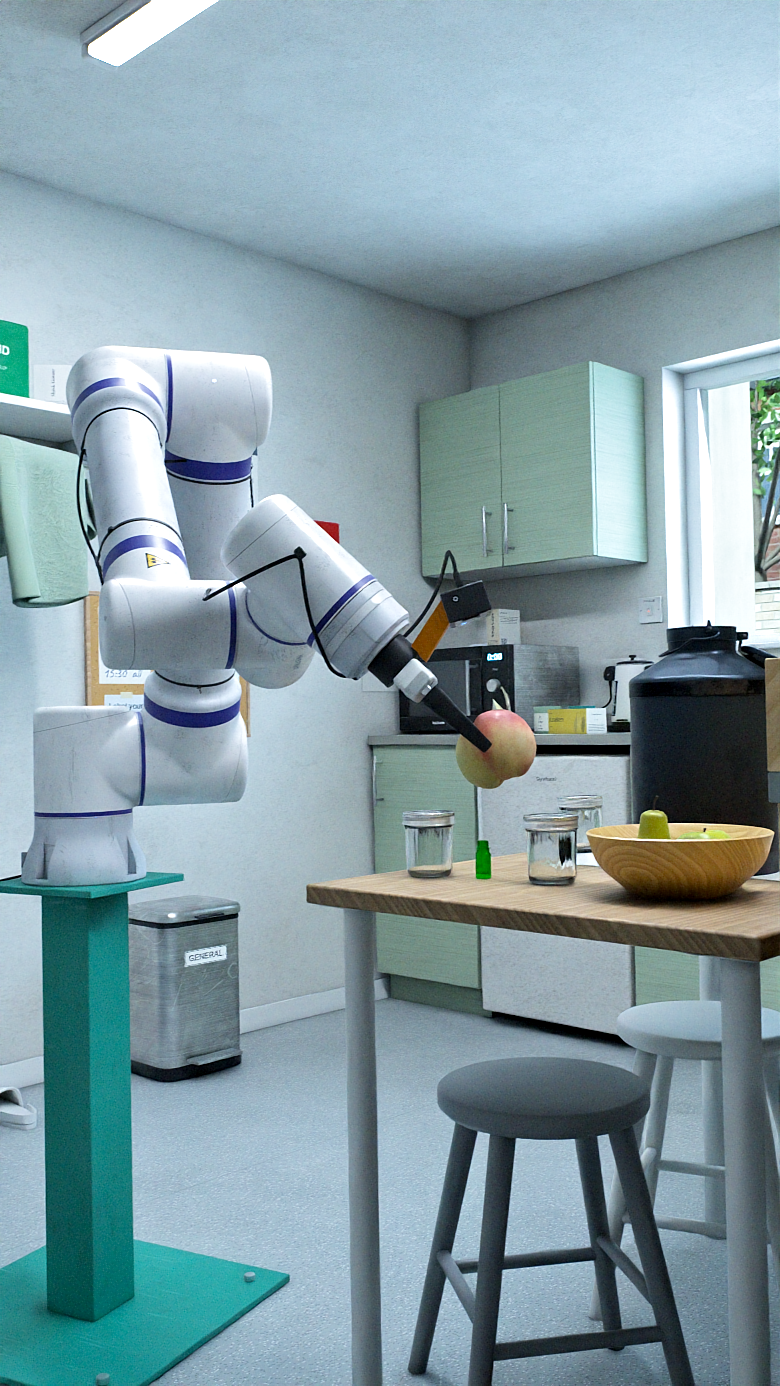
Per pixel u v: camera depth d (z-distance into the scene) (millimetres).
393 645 1310
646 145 3336
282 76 2940
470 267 4217
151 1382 1842
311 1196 2553
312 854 4137
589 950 3686
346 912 1683
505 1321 2010
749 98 3091
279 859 4036
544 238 3973
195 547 1910
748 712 1670
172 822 3744
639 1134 2036
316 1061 3559
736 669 1683
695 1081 3294
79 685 3533
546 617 4526
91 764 2021
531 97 3064
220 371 1817
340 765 4239
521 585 4605
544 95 3056
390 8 2667
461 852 4036
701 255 4093
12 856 3372
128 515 1490
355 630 1289
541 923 1419
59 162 3367
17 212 3439
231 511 1903
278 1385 1830
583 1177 1860
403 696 4379
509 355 4646
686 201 3707
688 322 4126
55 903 2054
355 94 3032
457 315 4719
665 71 2953
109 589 1361
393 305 4489
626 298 4292
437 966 4107
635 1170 1665
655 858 1432
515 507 4229
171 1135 2947
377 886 1655
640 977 3570
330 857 4194
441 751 4096
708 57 2893
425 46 2821
